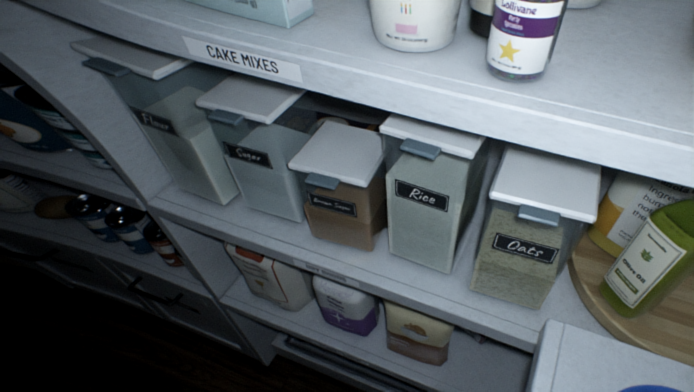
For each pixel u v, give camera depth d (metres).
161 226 0.725
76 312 1.364
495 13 0.287
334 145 0.532
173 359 1.263
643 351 0.440
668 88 0.315
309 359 1.198
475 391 0.808
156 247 0.915
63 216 1.039
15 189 1.040
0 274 1.462
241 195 0.685
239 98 0.509
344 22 0.374
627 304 0.506
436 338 0.742
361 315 0.801
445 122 0.321
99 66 0.480
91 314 1.359
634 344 0.496
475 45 0.353
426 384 0.814
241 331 1.060
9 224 1.052
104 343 1.295
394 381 1.153
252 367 1.255
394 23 0.320
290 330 0.882
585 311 0.560
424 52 0.341
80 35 0.527
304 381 1.232
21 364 1.266
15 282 1.441
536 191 0.416
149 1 0.379
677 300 0.552
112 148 0.588
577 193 0.416
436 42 0.334
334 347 0.859
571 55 0.347
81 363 1.257
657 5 0.428
